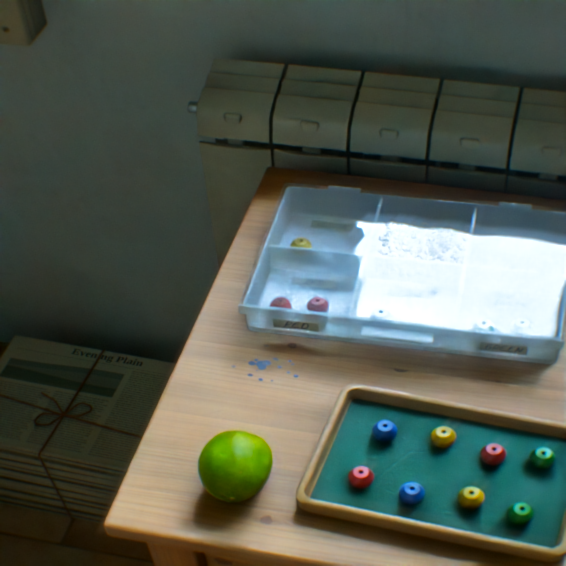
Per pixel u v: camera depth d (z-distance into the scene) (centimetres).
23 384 173.0
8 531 177.5
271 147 135.3
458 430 100.5
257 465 94.4
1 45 140.8
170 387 106.4
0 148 156.1
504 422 100.3
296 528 95.2
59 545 175.4
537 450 96.4
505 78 127.8
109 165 154.0
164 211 158.9
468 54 126.3
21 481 173.2
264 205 123.1
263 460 95.0
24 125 151.4
